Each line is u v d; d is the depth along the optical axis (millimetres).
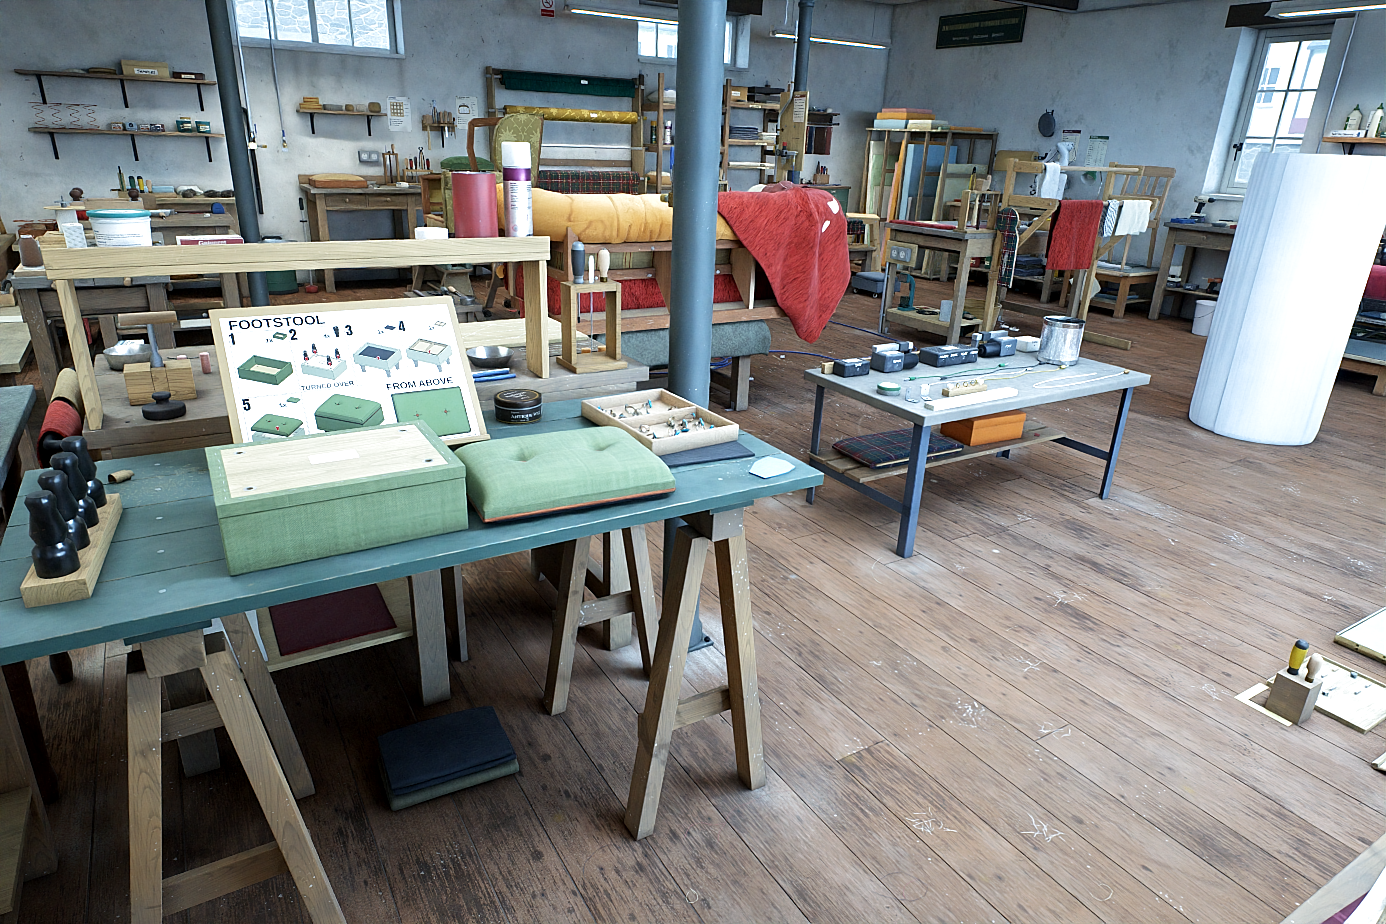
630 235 3802
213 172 7165
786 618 2634
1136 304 8211
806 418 4552
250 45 6990
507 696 2219
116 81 6636
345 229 7846
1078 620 2691
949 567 2997
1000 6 8969
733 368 4576
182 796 1852
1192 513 3535
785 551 3065
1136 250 8127
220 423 1689
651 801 1763
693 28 1869
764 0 9301
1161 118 7733
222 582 1159
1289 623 2723
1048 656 2492
